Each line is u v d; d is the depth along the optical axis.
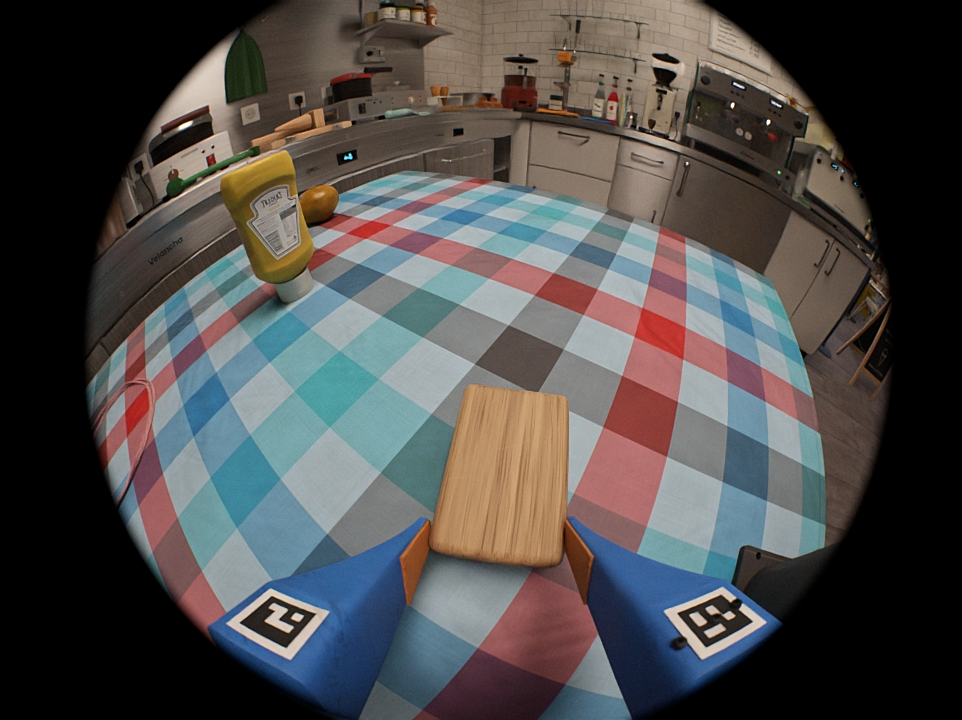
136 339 0.212
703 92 0.836
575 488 0.143
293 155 0.496
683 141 1.317
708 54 0.789
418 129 0.814
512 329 0.228
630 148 1.154
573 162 1.371
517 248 0.323
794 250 0.900
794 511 0.105
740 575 0.086
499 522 0.100
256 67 0.522
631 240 0.362
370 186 0.540
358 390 0.184
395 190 0.502
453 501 0.106
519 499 0.107
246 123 0.662
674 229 1.281
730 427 0.162
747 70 0.698
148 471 0.108
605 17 0.945
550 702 0.060
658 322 0.240
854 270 0.649
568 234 0.358
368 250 0.322
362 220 0.394
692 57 0.872
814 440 0.140
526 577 0.110
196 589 0.068
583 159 1.330
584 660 0.076
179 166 0.335
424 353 0.209
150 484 0.102
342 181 0.655
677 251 0.354
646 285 0.282
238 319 0.236
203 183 0.335
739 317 0.254
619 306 0.254
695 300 0.270
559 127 1.266
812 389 1.049
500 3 1.118
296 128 0.577
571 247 0.331
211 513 0.107
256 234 0.185
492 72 1.612
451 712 0.056
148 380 0.165
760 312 0.266
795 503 0.109
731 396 0.181
